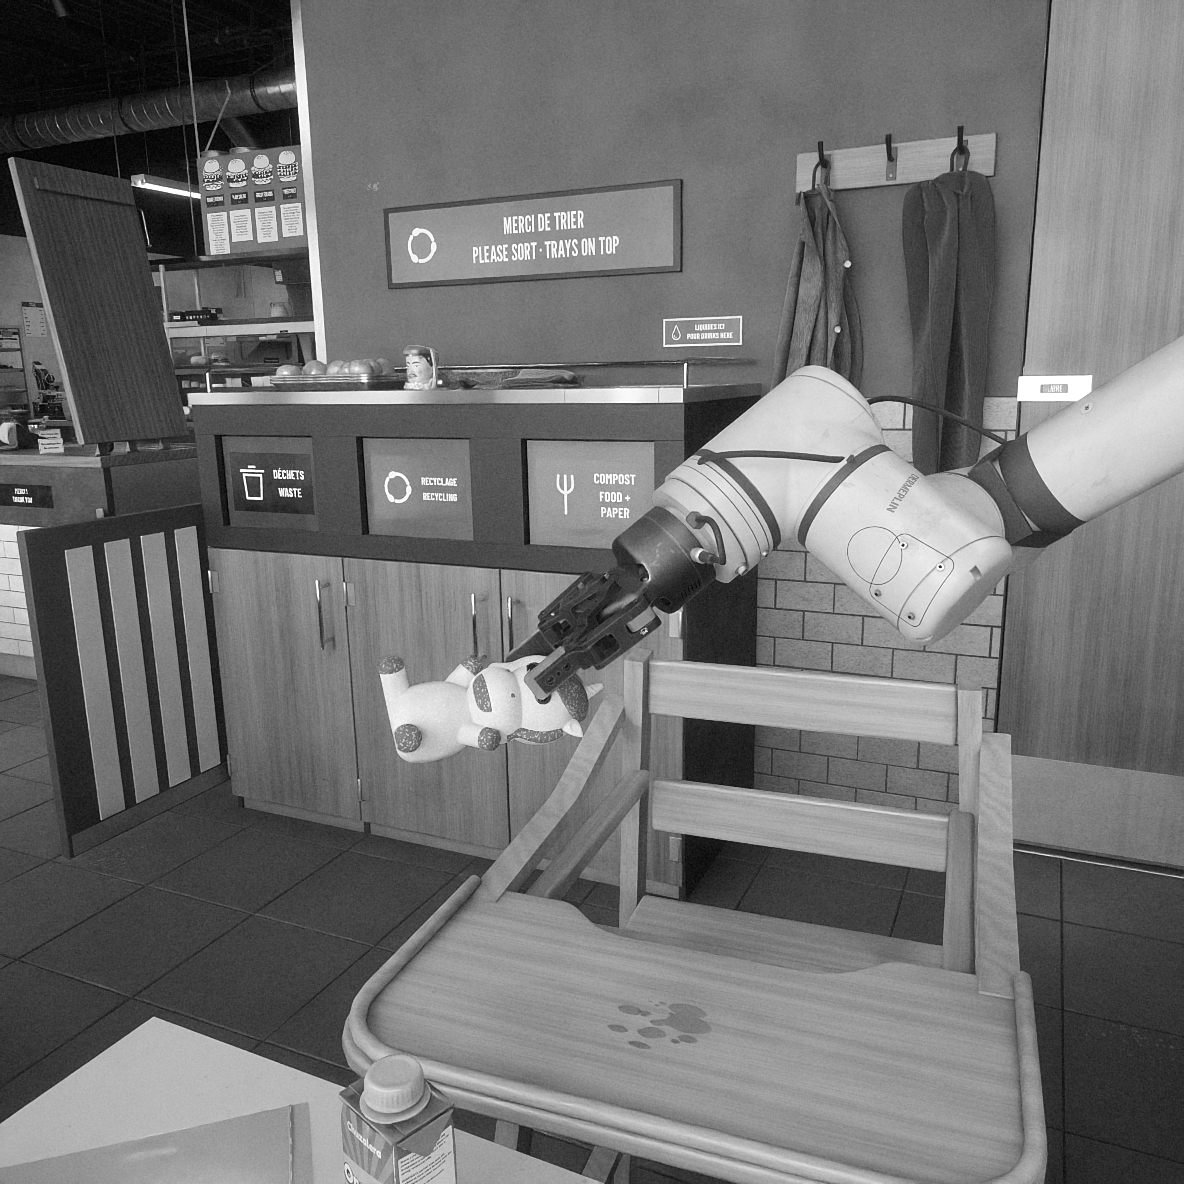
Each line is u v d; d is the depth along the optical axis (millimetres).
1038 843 2453
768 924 1121
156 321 3796
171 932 2157
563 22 2525
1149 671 2272
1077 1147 1522
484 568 2264
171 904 2272
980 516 746
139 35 7614
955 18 2167
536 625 2237
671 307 2559
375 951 2072
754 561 773
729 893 2278
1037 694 2383
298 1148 569
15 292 8664
